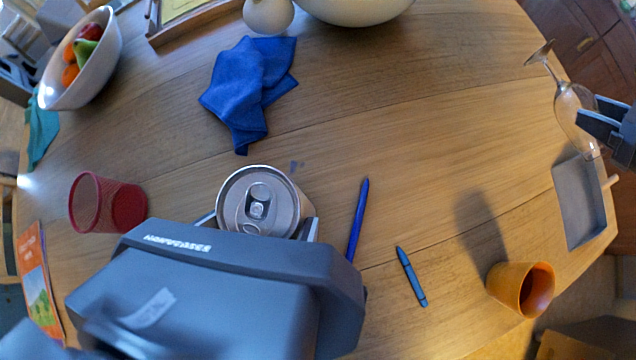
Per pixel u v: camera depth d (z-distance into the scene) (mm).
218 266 76
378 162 302
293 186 143
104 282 56
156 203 308
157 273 68
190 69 353
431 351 245
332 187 299
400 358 247
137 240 80
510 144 295
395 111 315
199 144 322
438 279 266
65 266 295
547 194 275
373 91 323
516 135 297
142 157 326
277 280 74
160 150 325
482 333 243
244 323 55
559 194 271
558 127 295
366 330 259
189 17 349
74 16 612
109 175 324
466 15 351
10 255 664
